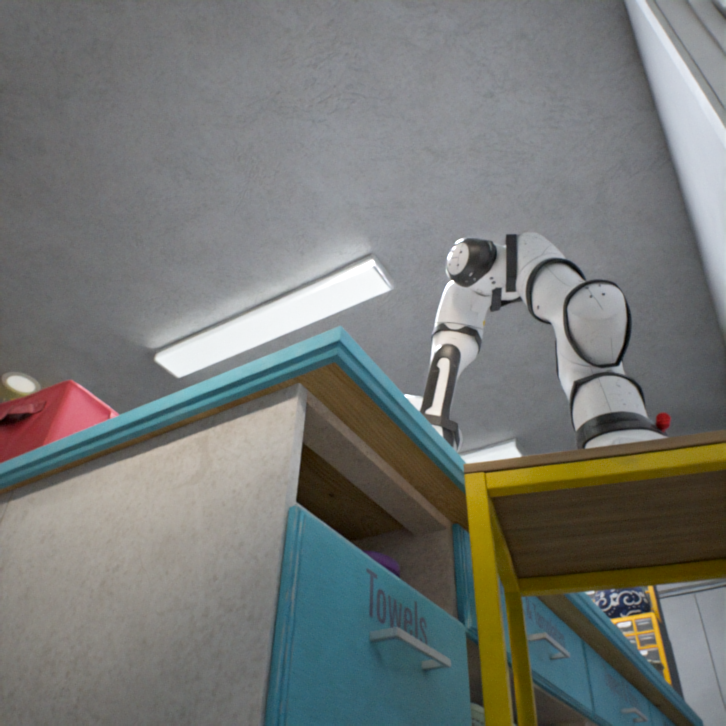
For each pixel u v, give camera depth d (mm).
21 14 1972
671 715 2196
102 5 1952
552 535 990
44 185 2453
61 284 2842
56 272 2789
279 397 843
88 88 2157
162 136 2287
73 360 3236
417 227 2557
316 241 2622
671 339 3019
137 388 3398
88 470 986
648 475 802
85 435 989
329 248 2647
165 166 2379
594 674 1530
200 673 655
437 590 1051
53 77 2128
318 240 2618
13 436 1348
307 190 2439
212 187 2441
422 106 2180
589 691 1469
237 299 2883
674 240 2582
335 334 806
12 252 2709
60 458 1004
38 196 2492
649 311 2884
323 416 864
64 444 1008
